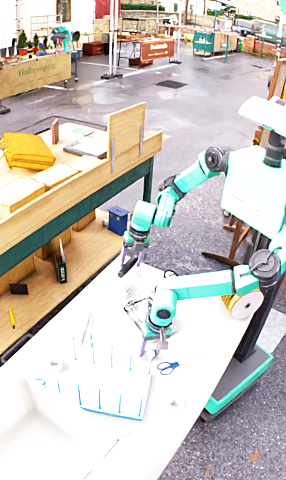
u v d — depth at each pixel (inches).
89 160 76.44
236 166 45.71
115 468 21.91
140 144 79.89
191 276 41.56
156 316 40.17
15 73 212.84
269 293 58.27
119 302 54.42
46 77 236.48
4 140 78.10
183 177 53.69
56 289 82.87
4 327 73.54
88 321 51.41
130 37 317.88
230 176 47.20
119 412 39.60
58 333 49.51
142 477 16.24
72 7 356.29
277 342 83.94
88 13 381.69
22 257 64.31
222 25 454.84
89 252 93.29
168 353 47.41
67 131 95.24
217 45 442.95
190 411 20.30
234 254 103.39
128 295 55.57
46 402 35.32
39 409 38.43
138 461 19.21
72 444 36.64
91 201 75.73
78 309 53.09
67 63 246.39
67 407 32.30
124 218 97.00
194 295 41.08
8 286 81.34
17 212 57.14
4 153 74.06
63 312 52.52
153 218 47.11
